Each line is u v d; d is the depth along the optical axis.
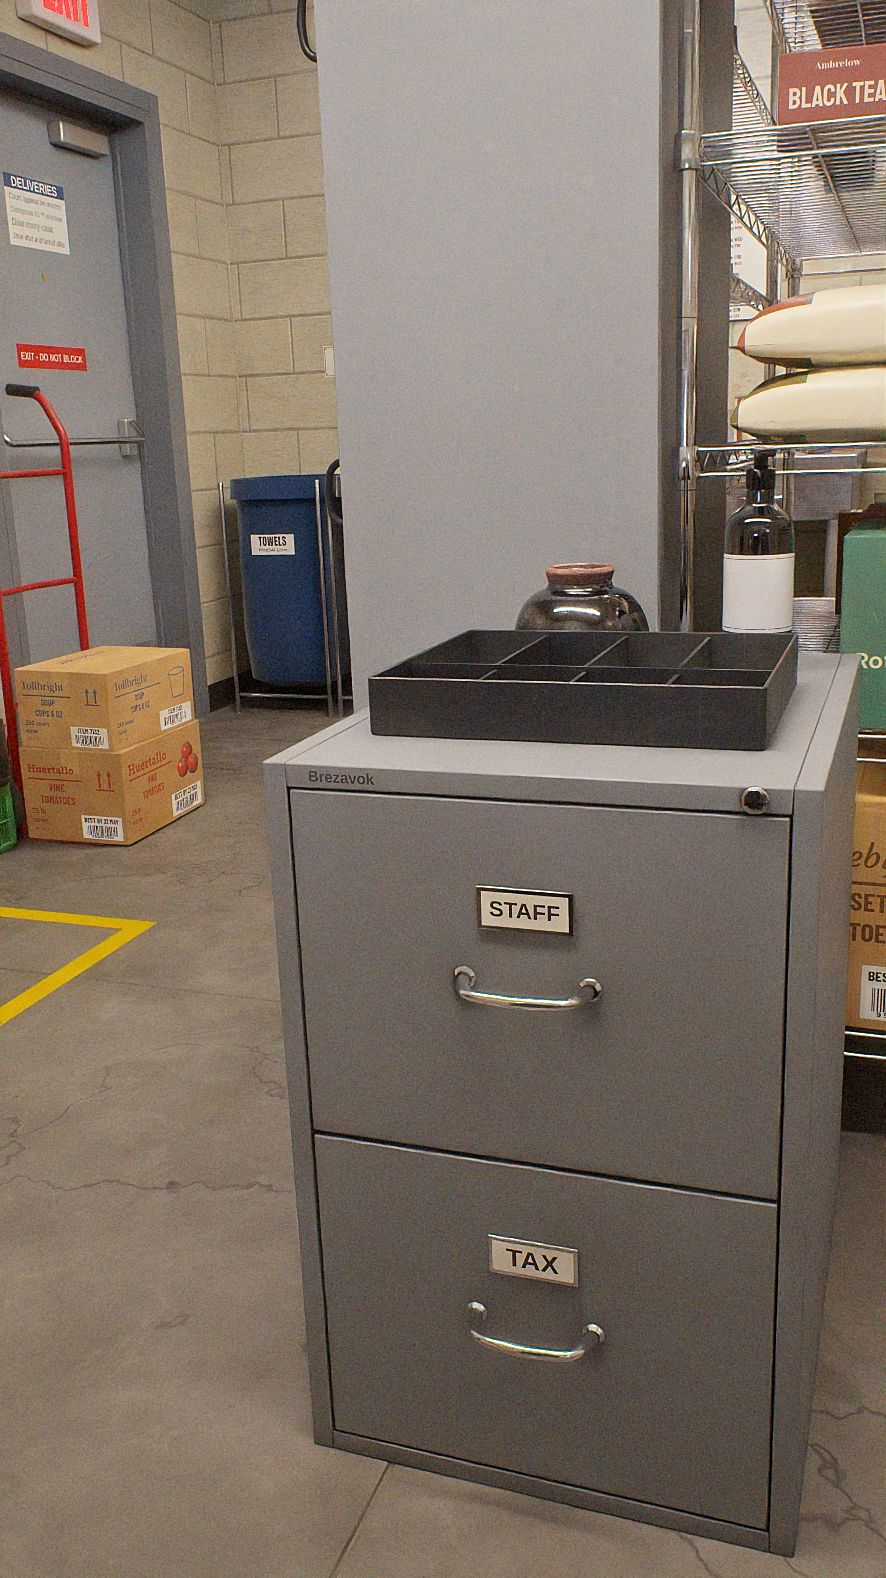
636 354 1.565
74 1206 1.761
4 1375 1.443
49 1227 1.715
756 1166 1.083
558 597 1.479
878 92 1.458
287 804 1.146
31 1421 1.373
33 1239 1.691
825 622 2.532
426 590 1.731
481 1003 1.082
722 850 1.024
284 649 4.817
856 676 1.435
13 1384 1.429
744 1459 1.160
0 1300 1.571
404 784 1.102
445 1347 1.239
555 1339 1.195
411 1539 1.207
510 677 1.274
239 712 4.927
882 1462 1.274
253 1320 1.518
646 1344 1.163
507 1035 1.130
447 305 1.626
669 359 1.623
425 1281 1.227
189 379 4.712
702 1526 1.193
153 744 3.409
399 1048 1.171
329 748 1.179
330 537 4.620
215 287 4.848
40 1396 1.409
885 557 1.587
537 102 1.530
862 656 1.627
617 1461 1.206
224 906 2.879
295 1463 1.303
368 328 1.667
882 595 1.600
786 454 2.811
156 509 4.694
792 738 1.147
